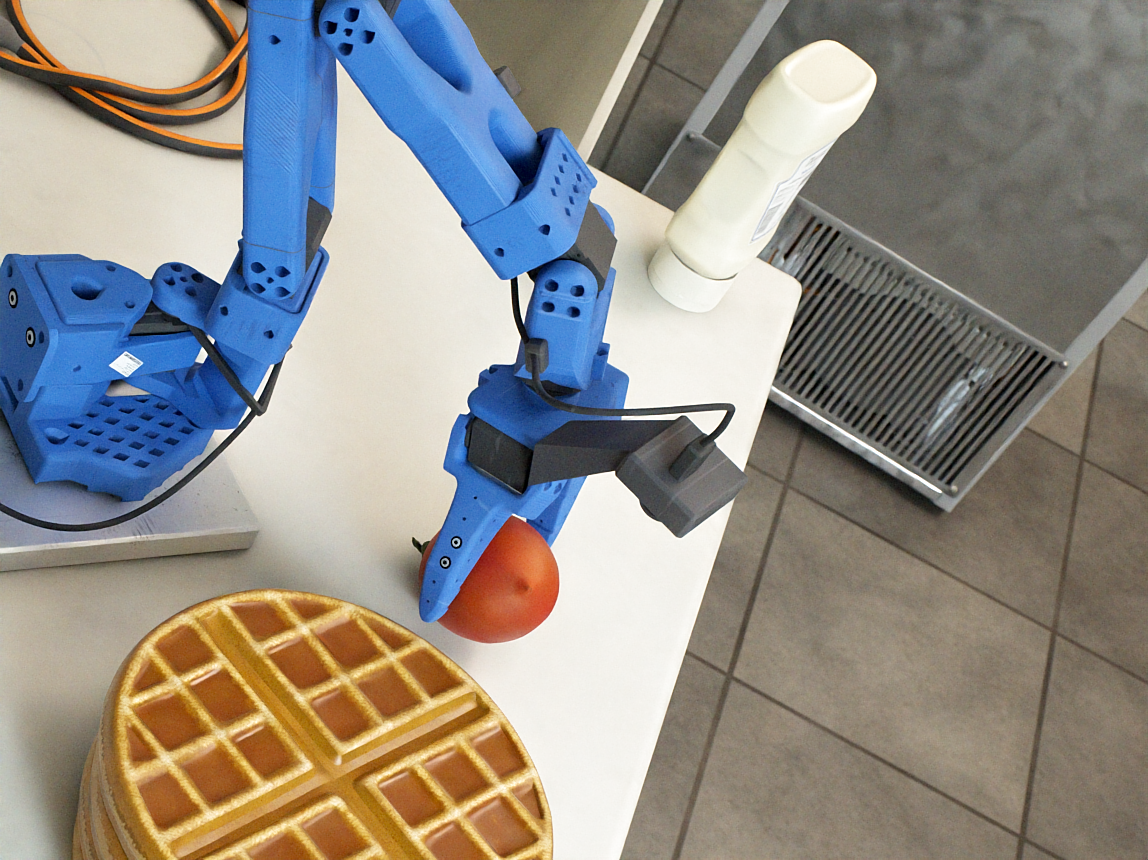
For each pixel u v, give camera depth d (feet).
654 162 10.253
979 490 9.597
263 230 3.220
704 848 7.845
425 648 3.225
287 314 3.323
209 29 4.367
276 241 3.226
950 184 8.619
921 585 9.094
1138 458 10.121
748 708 8.336
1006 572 9.326
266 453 3.722
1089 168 8.393
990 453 9.131
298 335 3.924
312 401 3.835
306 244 3.289
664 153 10.322
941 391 9.251
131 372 3.442
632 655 3.729
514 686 3.596
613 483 3.971
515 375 3.310
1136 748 8.934
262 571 3.560
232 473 3.592
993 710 8.787
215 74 4.236
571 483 3.519
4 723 3.213
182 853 2.880
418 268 4.147
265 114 3.120
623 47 5.187
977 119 8.453
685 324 4.318
